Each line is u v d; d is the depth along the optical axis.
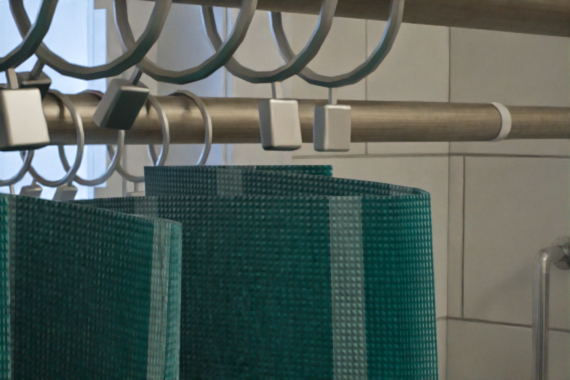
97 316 0.284
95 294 0.285
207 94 1.542
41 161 1.503
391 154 1.737
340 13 0.395
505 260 1.763
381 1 0.399
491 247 1.777
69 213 0.291
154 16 0.325
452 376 1.822
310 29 1.624
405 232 0.326
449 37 1.811
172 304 0.277
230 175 0.391
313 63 1.630
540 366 1.663
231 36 0.345
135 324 0.276
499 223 1.768
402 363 0.329
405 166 1.756
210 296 0.357
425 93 1.779
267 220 0.344
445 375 1.829
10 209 0.305
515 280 1.754
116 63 0.332
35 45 0.303
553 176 1.714
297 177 0.367
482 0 0.429
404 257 0.327
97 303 0.284
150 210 0.377
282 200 0.341
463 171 1.804
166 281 0.274
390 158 1.734
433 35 1.787
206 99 0.761
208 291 0.358
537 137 0.989
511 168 1.754
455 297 1.816
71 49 1.526
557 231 1.712
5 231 0.237
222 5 0.365
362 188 0.348
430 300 0.327
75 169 0.685
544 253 1.662
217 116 0.759
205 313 0.359
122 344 0.279
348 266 0.332
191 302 0.362
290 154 1.581
